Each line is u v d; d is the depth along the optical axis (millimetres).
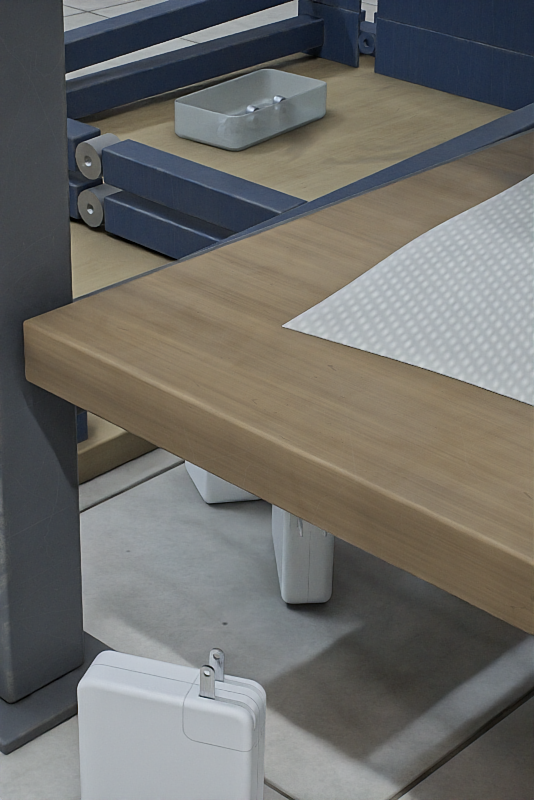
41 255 731
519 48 1629
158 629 893
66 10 2066
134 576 938
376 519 605
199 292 752
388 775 791
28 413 758
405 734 819
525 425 645
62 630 827
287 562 899
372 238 817
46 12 687
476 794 781
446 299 750
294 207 1189
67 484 793
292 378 677
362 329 719
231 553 962
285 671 862
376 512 604
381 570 950
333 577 942
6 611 792
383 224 834
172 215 1280
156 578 937
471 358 696
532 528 577
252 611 910
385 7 1728
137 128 1581
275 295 751
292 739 813
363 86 1723
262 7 1712
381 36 1745
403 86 1727
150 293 750
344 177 1472
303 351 700
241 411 650
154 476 1042
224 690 706
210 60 1681
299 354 697
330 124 1606
